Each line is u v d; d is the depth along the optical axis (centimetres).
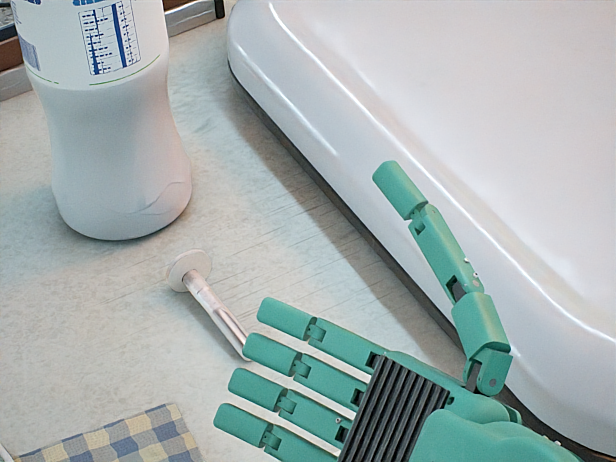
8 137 114.5
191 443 89.7
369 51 108.0
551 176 95.5
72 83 95.2
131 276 101.5
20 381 94.8
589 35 105.9
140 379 94.1
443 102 102.6
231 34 114.7
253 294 99.3
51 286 101.3
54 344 97.1
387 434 72.0
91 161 99.8
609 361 83.9
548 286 88.3
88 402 93.0
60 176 102.3
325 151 103.2
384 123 101.5
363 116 102.4
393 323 96.3
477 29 107.9
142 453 89.4
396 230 96.5
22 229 106.1
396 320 96.5
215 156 110.8
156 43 96.5
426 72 105.2
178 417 91.4
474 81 103.7
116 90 95.8
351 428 74.4
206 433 90.3
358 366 76.7
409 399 71.8
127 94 96.4
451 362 93.3
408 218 75.5
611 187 93.9
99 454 89.5
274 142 111.6
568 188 94.5
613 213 92.2
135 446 89.8
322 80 106.1
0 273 102.7
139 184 101.2
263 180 108.3
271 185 107.8
